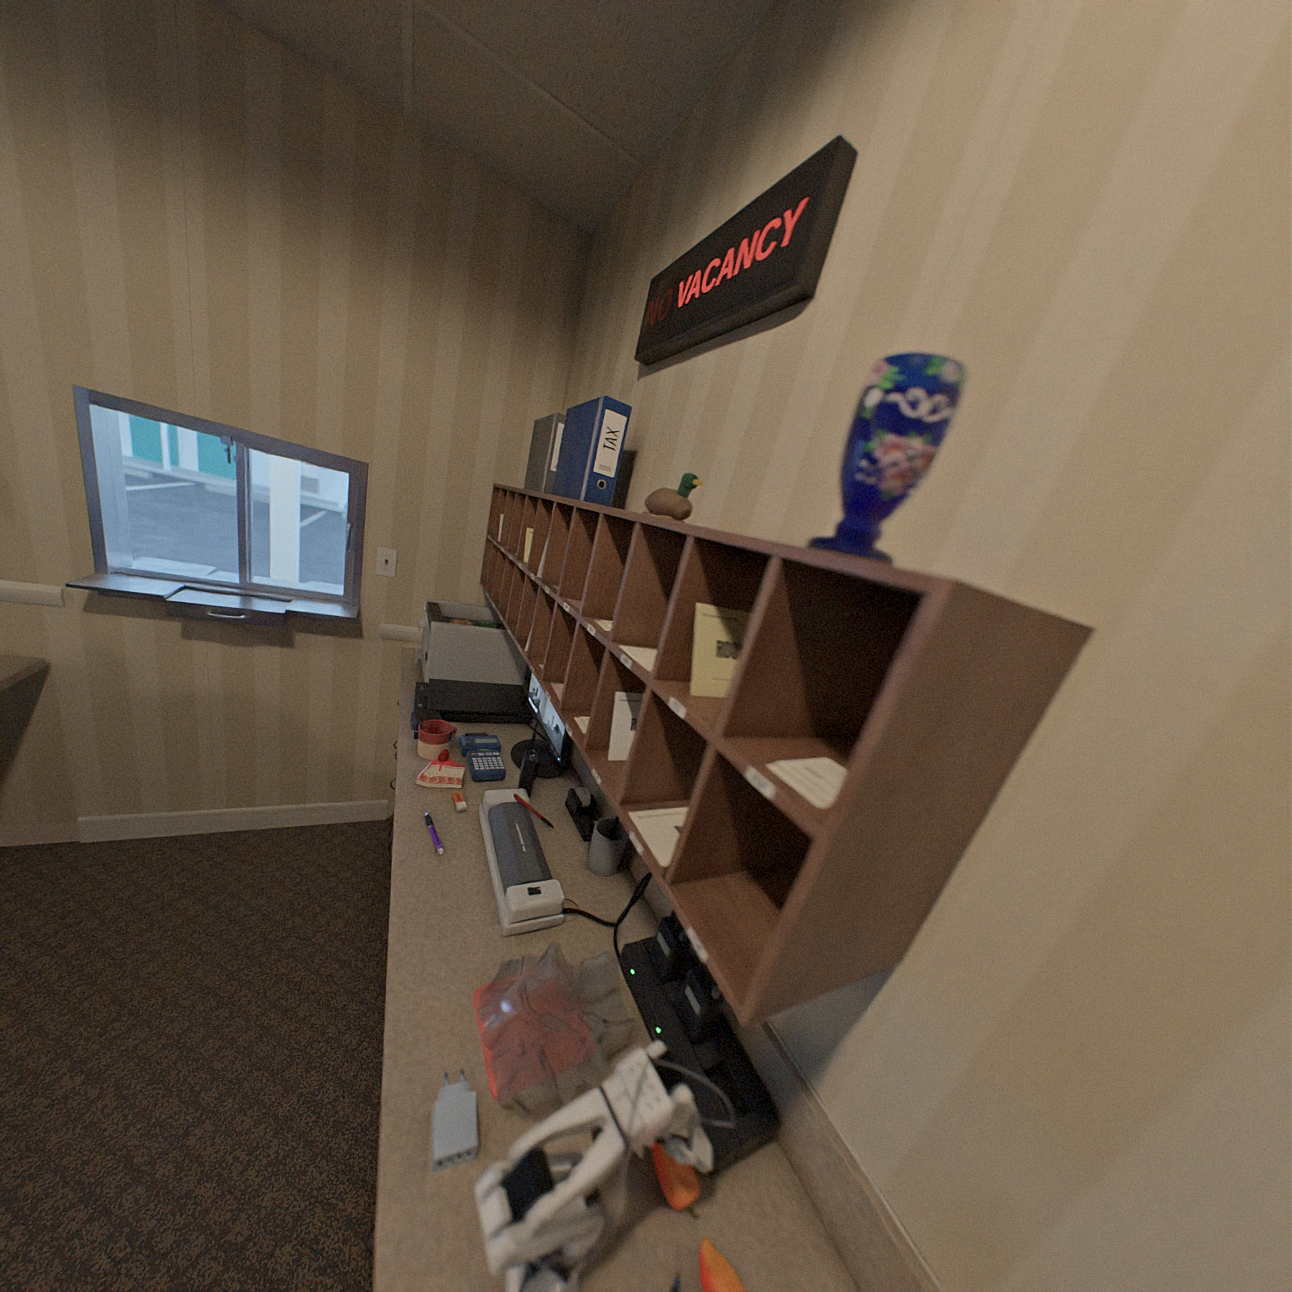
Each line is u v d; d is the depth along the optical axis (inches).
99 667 59.87
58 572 54.90
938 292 20.70
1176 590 13.69
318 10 42.61
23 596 54.02
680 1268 18.97
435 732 50.02
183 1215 38.01
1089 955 14.75
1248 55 13.24
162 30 44.01
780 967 14.57
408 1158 19.94
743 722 17.87
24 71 41.73
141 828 68.70
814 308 27.18
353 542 68.21
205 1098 44.80
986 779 16.11
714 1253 18.45
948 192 20.64
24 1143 39.39
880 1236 19.09
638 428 47.15
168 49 44.55
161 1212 37.87
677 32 36.16
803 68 29.56
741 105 35.33
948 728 13.29
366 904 68.47
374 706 77.23
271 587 65.93
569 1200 13.73
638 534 25.23
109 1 42.24
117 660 60.39
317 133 50.65
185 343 52.33
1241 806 12.36
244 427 57.15
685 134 42.97
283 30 45.76
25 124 42.76
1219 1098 12.32
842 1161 20.81
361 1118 46.33
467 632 63.82
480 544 74.70
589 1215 15.72
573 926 33.23
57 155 44.11
